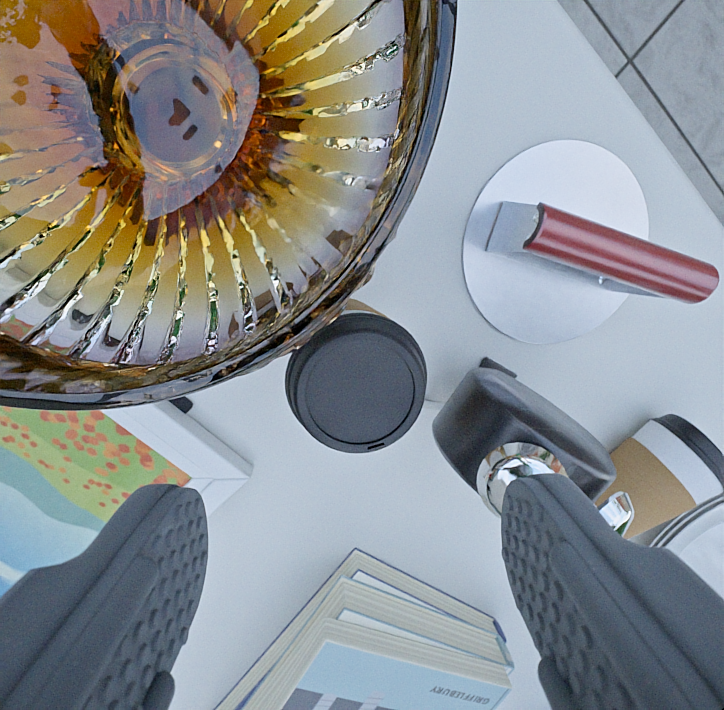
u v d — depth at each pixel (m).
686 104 1.006
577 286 0.291
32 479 0.269
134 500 0.073
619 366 0.318
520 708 0.421
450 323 0.289
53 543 0.284
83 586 0.053
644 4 0.928
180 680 0.349
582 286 0.292
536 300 0.290
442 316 0.287
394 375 0.179
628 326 0.309
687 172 1.055
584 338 0.307
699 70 0.987
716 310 0.316
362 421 0.182
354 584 0.310
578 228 0.207
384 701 0.285
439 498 0.330
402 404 0.183
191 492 0.081
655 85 0.984
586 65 0.253
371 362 0.177
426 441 0.313
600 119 0.264
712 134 1.036
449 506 0.334
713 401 0.341
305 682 0.270
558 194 0.271
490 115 0.254
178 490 0.077
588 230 0.208
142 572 0.058
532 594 0.074
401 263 0.273
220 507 0.306
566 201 0.273
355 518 0.325
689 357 0.325
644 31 0.944
